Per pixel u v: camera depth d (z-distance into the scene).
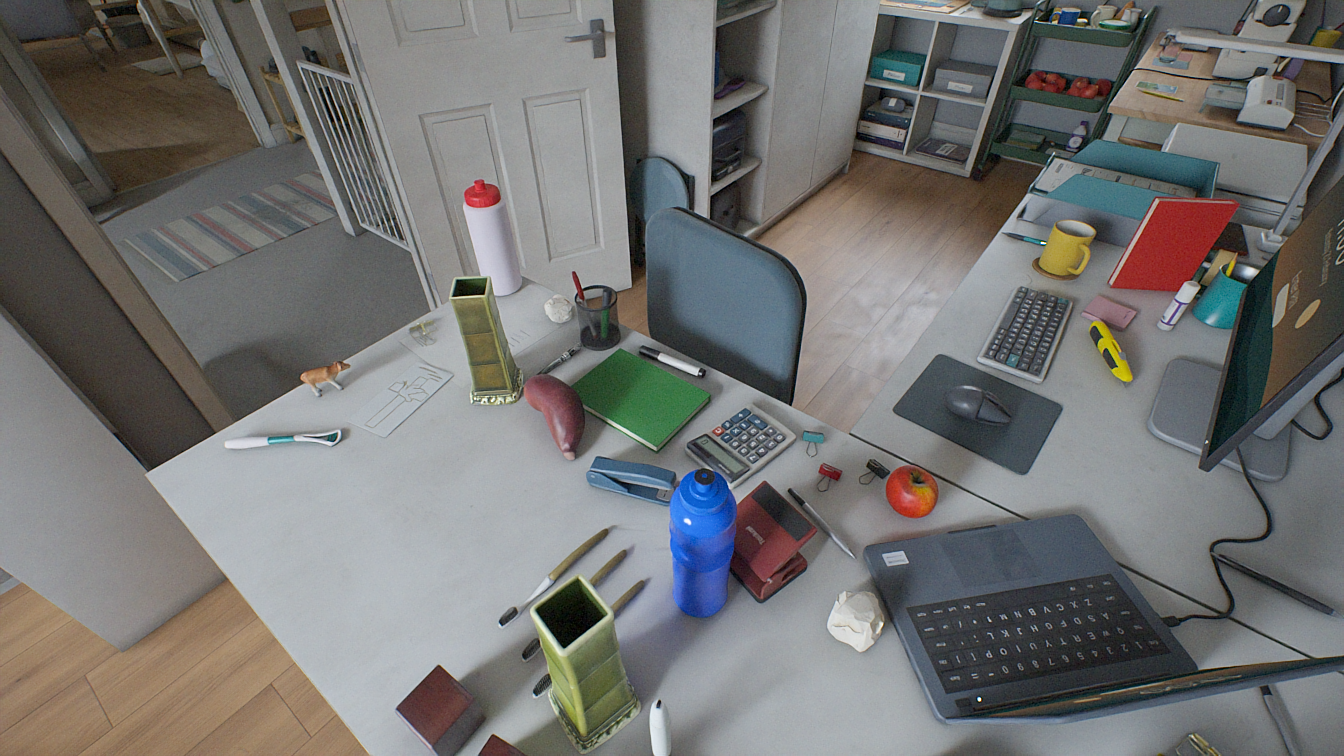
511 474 0.951
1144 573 0.810
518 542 0.861
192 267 2.802
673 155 2.363
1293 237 1.015
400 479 0.948
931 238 2.894
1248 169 1.597
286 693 1.414
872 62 3.409
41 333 1.437
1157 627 0.740
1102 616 0.751
